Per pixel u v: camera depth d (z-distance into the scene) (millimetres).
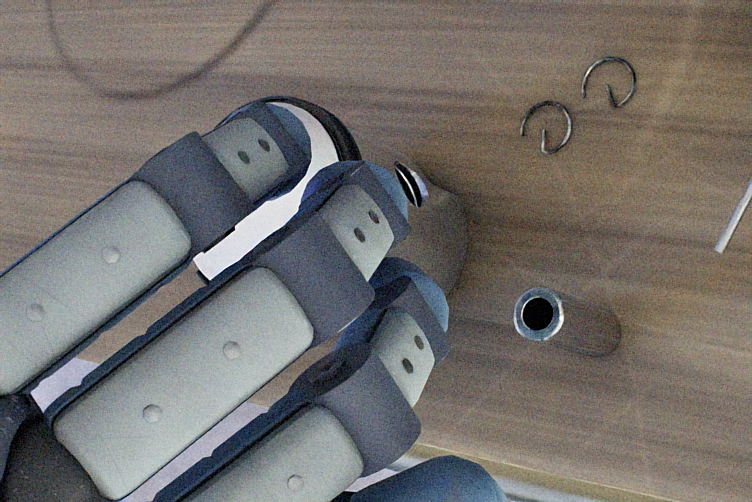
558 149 235
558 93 238
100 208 136
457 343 240
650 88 227
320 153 205
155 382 132
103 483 129
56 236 135
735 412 207
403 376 152
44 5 333
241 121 156
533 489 322
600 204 229
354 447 144
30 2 337
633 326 220
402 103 258
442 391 240
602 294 225
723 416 208
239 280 139
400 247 221
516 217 238
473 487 144
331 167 173
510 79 244
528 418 229
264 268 140
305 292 140
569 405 225
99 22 318
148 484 1449
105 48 314
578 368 225
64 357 134
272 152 157
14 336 129
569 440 223
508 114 243
